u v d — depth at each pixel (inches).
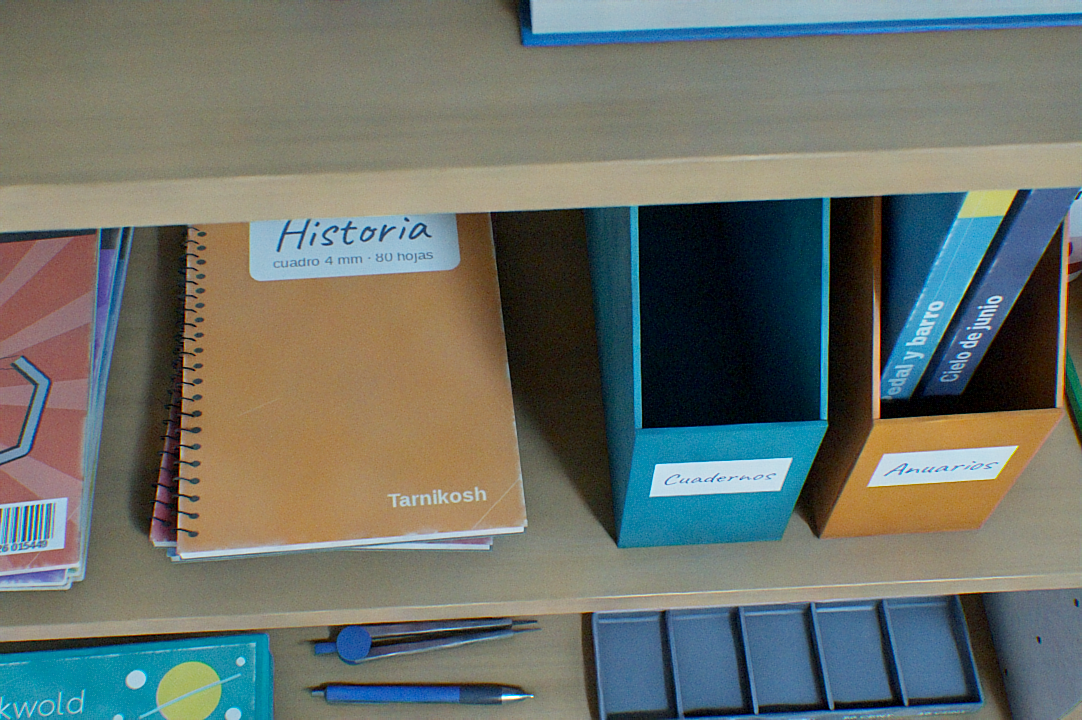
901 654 34.27
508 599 22.78
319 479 22.67
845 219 20.51
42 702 32.50
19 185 12.61
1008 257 17.62
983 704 33.06
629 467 20.63
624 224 19.75
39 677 32.84
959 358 19.88
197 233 25.39
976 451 20.68
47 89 13.27
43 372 23.89
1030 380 20.69
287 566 23.12
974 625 34.81
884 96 13.21
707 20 13.52
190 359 23.85
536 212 27.34
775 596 23.18
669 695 33.69
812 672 34.01
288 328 24.31
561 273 26.50
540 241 26.94
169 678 32.82
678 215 27.15
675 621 34.76
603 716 32.89
